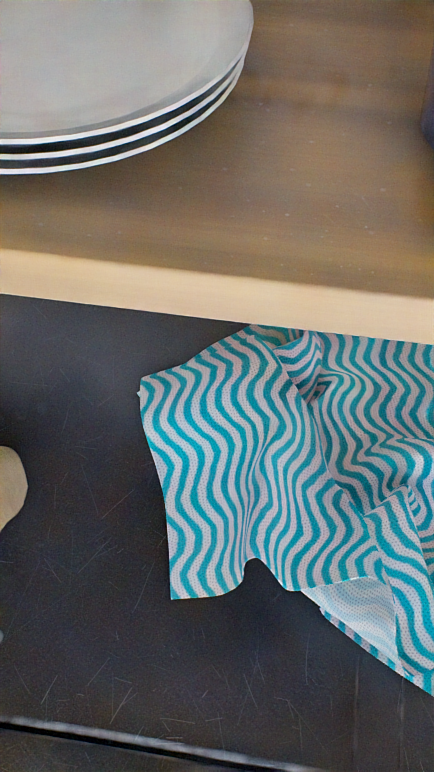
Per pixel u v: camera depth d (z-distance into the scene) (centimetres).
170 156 42.1
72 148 38.5
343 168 41.4
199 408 56.0
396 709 48.0
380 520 51.6
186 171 41.4
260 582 52.7
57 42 44.7
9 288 39.5
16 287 39.4
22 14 46.5
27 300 68.0
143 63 43.3
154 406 56.9
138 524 55.3
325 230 38.7
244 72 46.7
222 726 47.5
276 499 51.2
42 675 49.3
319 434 58.4
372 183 40.7
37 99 41.5
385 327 37.4
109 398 61.8
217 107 44.7
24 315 67.0
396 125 43.5
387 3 50.9
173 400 56.7
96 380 62.9
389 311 36.7
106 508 56.1
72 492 56.9
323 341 65.0
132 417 60.7
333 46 48.2
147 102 39.9
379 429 59.5
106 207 39.8
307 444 55.1
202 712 47.9
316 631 50.8
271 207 39.7
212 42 43.0
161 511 55.9
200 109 41.8
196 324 66.3
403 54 47.6
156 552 54.1
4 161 39.6
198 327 66.1
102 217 39.3
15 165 39.2
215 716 47.8
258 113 44.3
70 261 37.7
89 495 56.7
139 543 54.5
